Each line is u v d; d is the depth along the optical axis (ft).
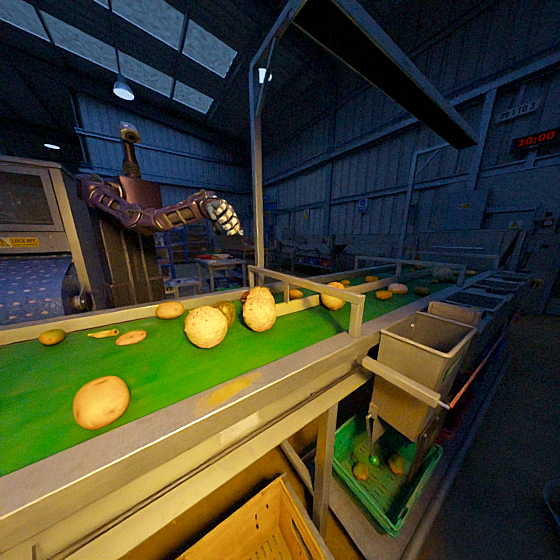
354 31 2.238
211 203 1.593
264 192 28.228
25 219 4.570
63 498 0.726
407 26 12.066
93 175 2.358
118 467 0.813
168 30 15.079
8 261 4.471
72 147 33.231
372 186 15.170
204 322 1.722
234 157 30.024
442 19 10.703
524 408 4.302
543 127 8.601
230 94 20.786
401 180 13.465
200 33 15.079
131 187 2.675
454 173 11.217
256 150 3.168
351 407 4.332
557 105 8.250
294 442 3.602
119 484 0.829
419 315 2.345
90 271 5.566
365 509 2.223
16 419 1.162
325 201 18.910
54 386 1.418
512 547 2.383
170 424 0.959
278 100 20.996
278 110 22.507
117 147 22.475
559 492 2.892
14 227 4.334
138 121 23.022
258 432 1.327
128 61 18.091
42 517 0.702
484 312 2.270
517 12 8.726
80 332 2.219
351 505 2.378
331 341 1.714
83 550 0.947
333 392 1.903
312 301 2.946
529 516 2.646
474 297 3.111
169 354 1.801
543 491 2.695
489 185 10.028
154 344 1.969
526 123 8.950
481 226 10.292
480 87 9.579
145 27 15.018
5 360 1.719
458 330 2.059
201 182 27.705
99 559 0.921
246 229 33.468
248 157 30.276
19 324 2.061
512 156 9.412
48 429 1.102
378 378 2.007
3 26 15.872
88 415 1.016
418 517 2.275
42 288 4.030
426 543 2.415
